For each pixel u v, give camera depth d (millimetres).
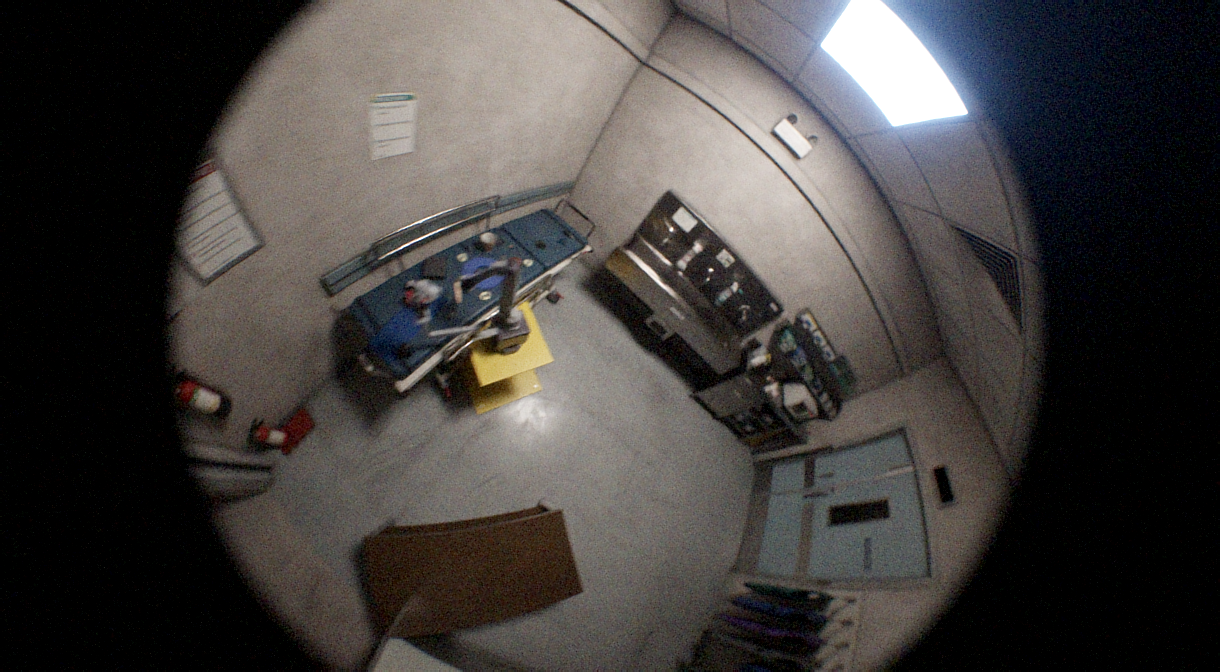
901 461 1151
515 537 1016
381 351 876
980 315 438
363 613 465
